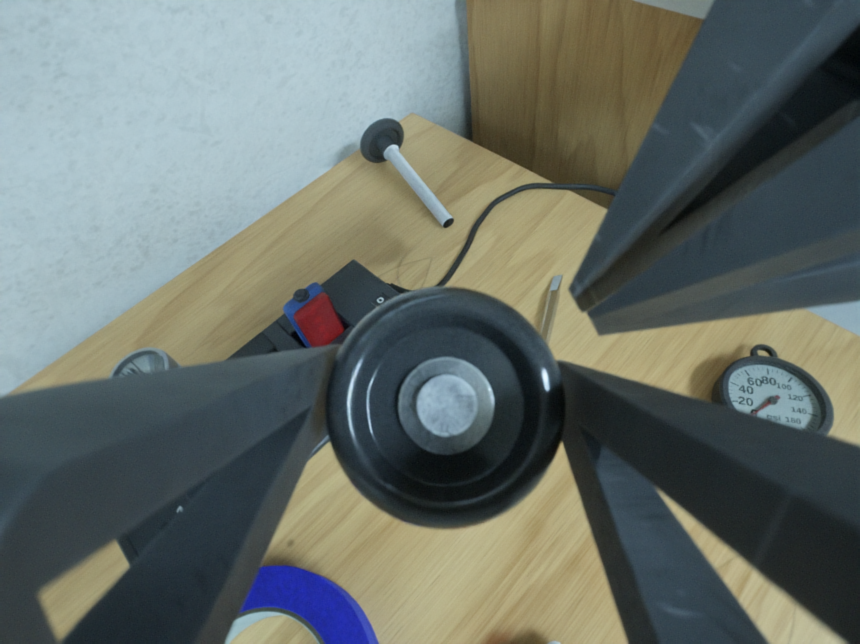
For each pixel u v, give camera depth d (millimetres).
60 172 338
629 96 428
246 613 251
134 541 261
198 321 393
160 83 352
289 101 432
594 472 84
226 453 63
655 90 408
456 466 92
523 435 92
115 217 381
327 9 410
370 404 93
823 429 274
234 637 267
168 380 65
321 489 306
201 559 69
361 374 90
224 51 370
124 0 311
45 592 292
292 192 489
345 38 437
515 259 390
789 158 92
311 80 436
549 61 464
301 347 316
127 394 57
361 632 240
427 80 535
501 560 272
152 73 345
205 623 63
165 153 381
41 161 327
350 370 89
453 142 480
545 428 89
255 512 75
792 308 84
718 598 68
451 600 264
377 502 88
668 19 365
